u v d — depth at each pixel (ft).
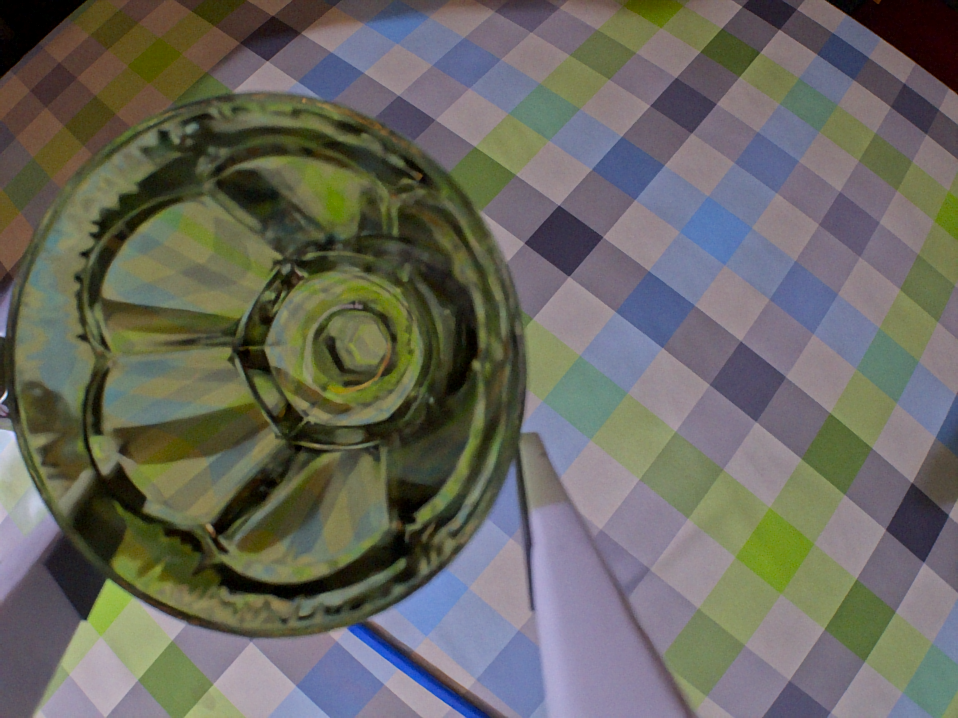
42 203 1.625
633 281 1.488
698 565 1.293
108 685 1.243
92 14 1.853
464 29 1.735
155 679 1.248
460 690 1.236
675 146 1.596
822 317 1.446
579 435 1.386
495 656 1.255
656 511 1.331
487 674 1.244
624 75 1.669
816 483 1.332
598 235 1.526
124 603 1.300
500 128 1.626
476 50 1.709
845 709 1.178
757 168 1.572
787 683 1.206
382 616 1.286
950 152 1.583
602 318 1.463
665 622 1.261
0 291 1.547
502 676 1.242
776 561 1.287
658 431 1.382
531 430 1.393
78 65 1.781
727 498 1.332
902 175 1.560
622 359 1.433
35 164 1.670
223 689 1.243
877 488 1.320
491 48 1.710
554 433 1.389
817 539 1.295
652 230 1.526
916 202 1.534
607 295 1.479
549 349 1.445
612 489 1.349
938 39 2.998
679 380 1.414
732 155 1.585
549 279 1.496
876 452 1.345
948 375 1.390
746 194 1.549
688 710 0.182
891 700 1.174
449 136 1.624
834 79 1.660
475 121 1.635
